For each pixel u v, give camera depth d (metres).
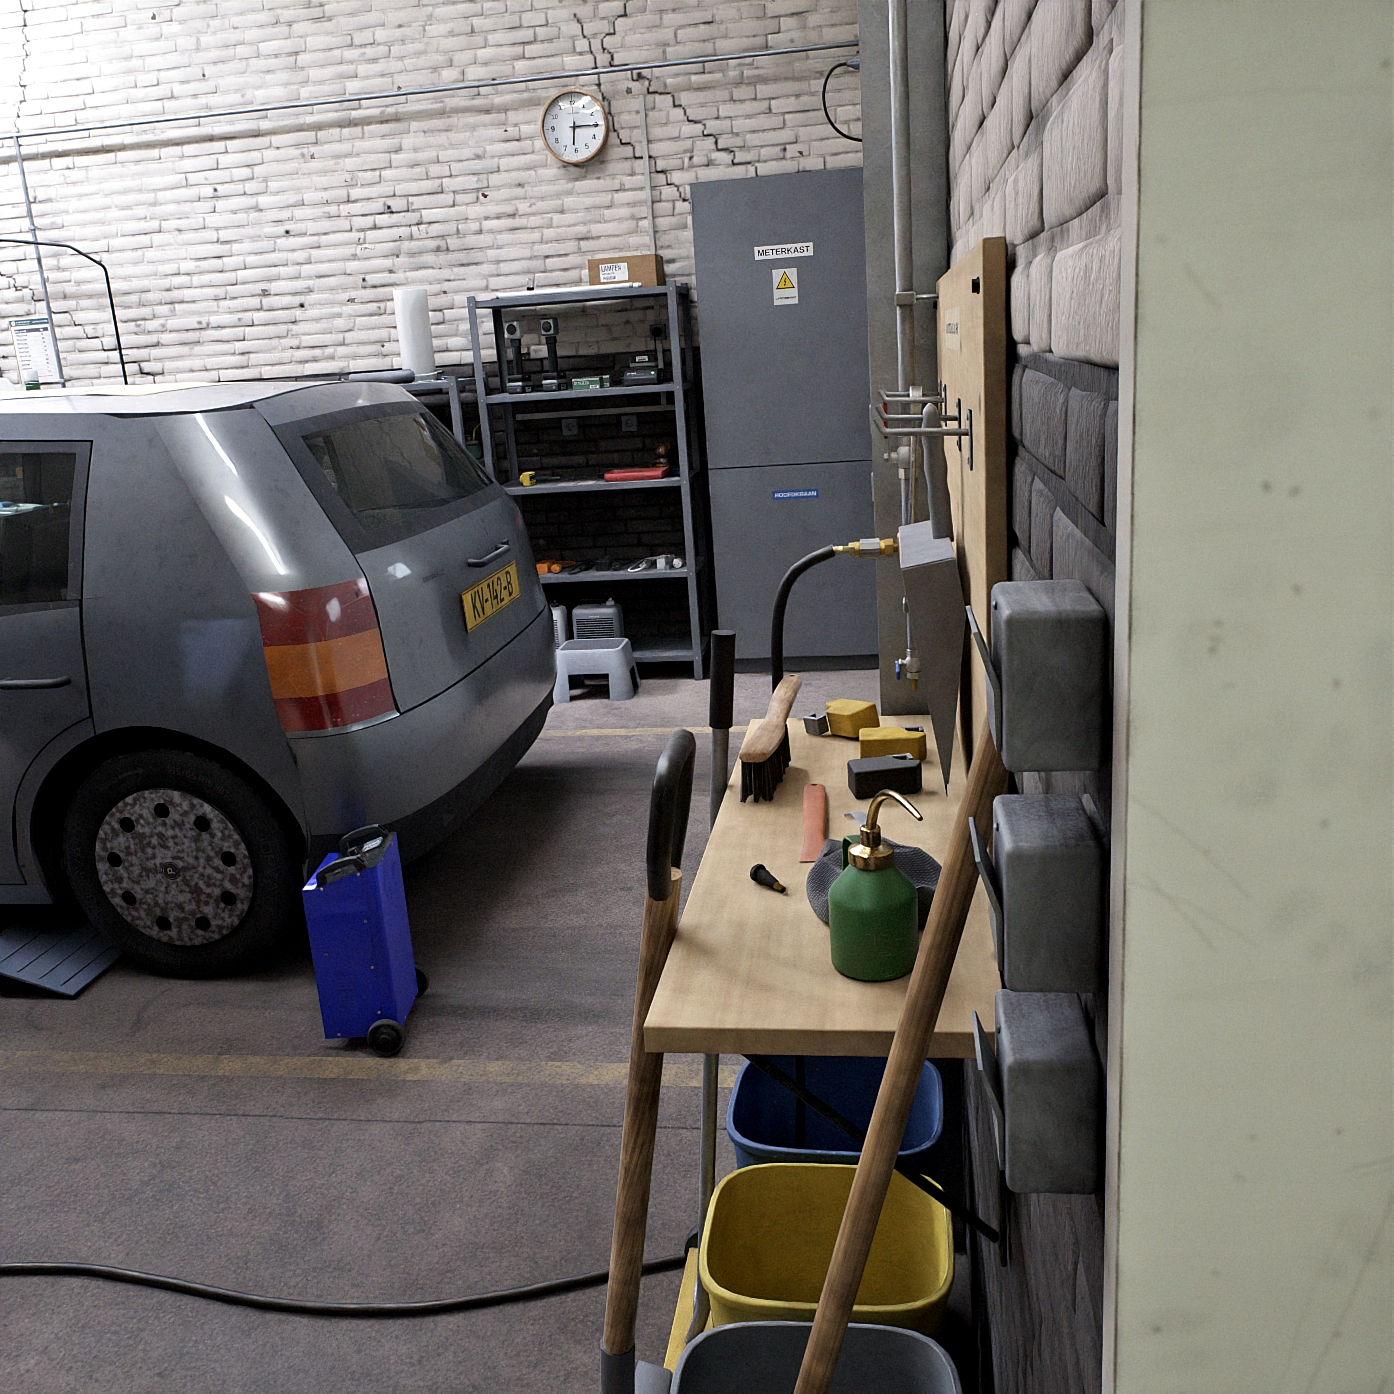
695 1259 2.032
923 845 1.393
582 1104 2.580
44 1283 2.178
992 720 0.542
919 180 1.676
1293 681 0.454
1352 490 0.434
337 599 2.987
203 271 5.983
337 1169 2.429
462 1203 2.305
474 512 3.777
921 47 1.634
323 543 3.026
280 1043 2.900
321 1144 2.511
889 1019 1.047
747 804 1.554
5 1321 2.095
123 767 3.089
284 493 3.034
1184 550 0.447
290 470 3.087
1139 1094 0.505
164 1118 2.639
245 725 2.979
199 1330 2.044
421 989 3.059
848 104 5.373
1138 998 0.495
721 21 5.363
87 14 5.747
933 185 1.675
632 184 5.589
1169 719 0.464
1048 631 0.505
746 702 5.341
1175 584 0.451
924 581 1.117
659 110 5.494
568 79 5.513
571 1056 2.759
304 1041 2.901
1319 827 0.466
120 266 6.039
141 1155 2.518
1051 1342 0.803
